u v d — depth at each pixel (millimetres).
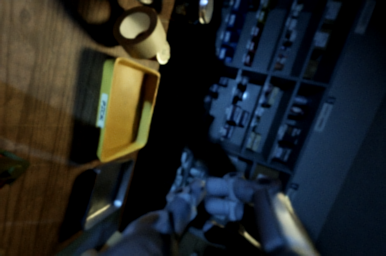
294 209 1960
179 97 1825
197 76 1920
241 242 103
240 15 1626
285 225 57
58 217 379
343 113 1747
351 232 1506
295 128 1523
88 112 367
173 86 1956
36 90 263
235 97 1753
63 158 344
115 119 450
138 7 359
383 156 1440
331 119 1782
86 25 305
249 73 1671
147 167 2085
